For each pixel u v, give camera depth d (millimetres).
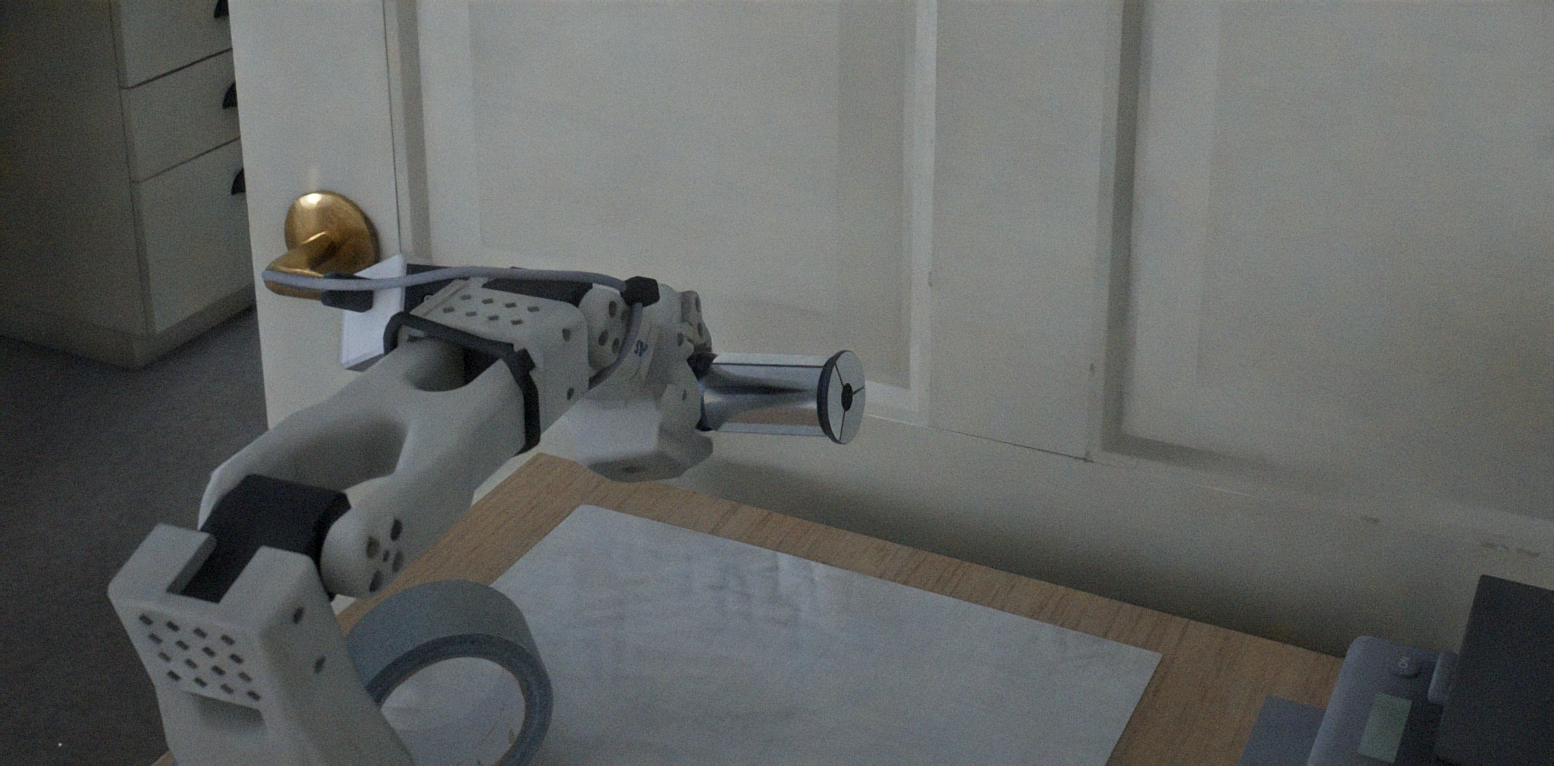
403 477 524
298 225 1126
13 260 2947
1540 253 878
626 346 637
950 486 1024
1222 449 972
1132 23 922
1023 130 951
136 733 2128
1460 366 907
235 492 514
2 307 3001
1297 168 908
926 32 957
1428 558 937
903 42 972
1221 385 954
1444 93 873
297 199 1125
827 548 959
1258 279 931
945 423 1014
